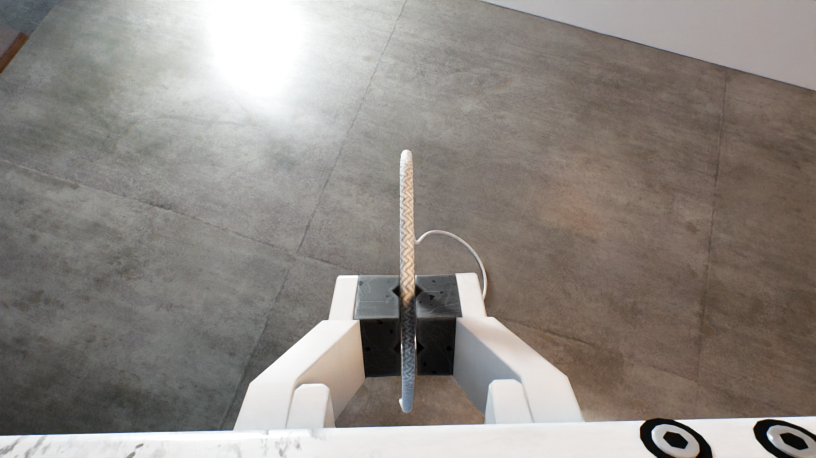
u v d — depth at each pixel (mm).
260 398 73
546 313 495
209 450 58
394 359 98
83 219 514
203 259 503
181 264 500
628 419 460
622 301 502
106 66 586
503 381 76
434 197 538
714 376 478
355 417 452
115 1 623
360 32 619
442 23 629
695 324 496
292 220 522
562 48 621
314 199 532
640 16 591
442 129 570
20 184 526
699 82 609
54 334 470
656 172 559
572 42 625
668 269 517
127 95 572
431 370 100
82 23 608
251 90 581
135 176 534
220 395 455
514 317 492
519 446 58
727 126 586
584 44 624
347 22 624
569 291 504
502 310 494
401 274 100
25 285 486
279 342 475
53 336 469
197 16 619
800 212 547
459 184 545
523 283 505
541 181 550
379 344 95
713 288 511
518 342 84
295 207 527
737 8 543
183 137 554
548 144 568
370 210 529
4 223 509
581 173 555
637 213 539
